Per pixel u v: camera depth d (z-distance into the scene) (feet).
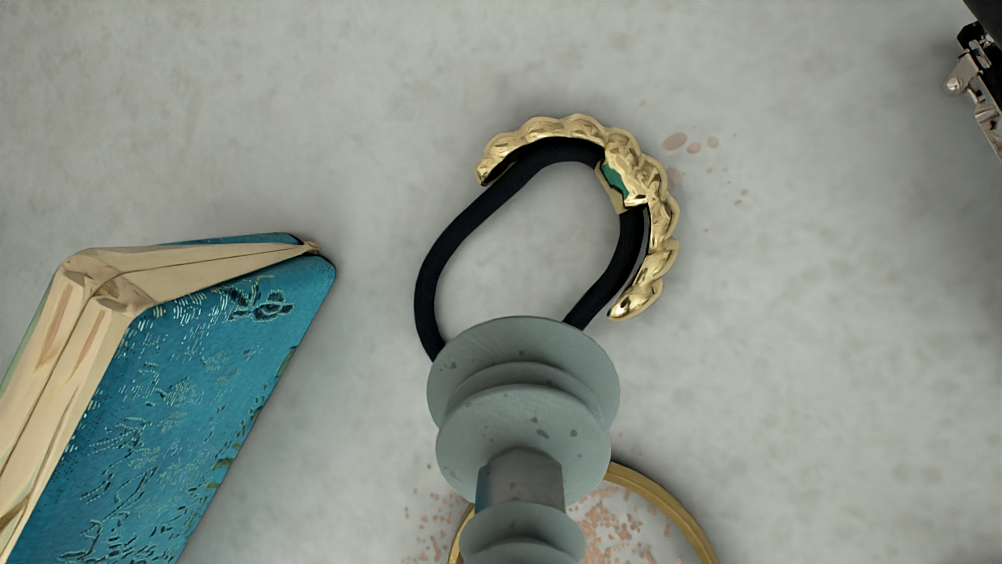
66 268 0.340
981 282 0.388
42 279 0.600
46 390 0.343
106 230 0.576
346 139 0.505
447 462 0.277
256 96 0.527
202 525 0.558
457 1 0.475
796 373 0.419
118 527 0.427
